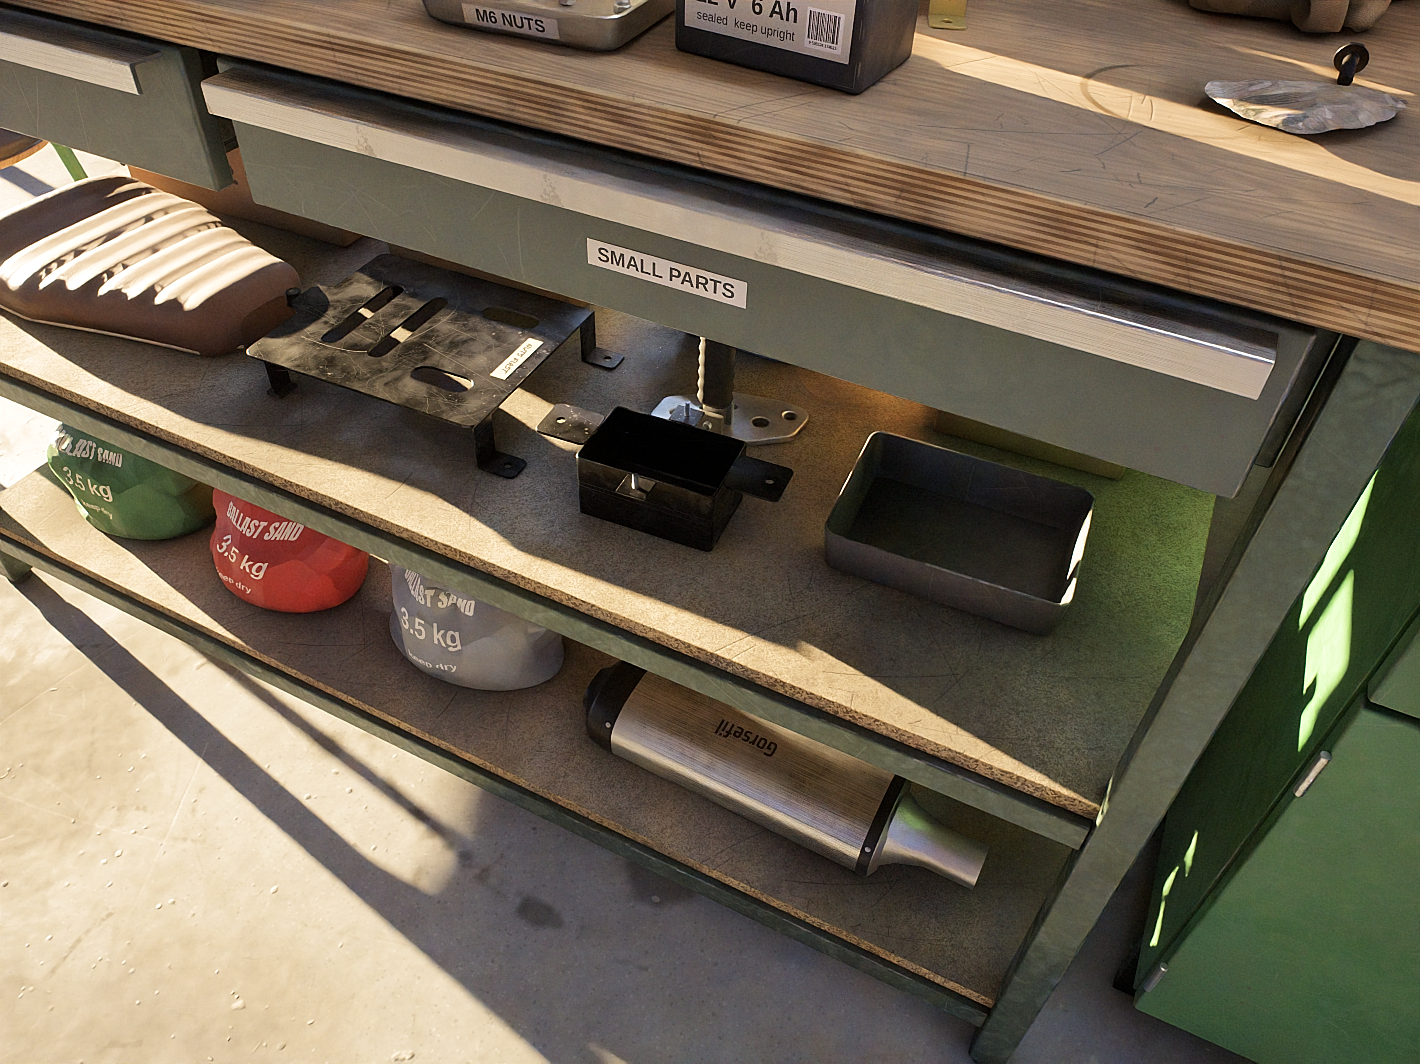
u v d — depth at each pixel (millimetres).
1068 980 1071
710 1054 1007
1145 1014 1047
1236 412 483
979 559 886
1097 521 930
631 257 587
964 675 797
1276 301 441
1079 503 901
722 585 858
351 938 1078
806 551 890
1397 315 422
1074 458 973
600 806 1067
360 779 1217
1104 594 865
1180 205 455
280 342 1009
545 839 1169
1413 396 448
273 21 595
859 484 930
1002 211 472
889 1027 1031
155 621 1260
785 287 554
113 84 655
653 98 521
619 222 544
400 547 902
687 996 1047
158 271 1085
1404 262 425
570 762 1104
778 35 534
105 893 1102
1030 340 509
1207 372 451
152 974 1042
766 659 802
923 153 484
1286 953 809
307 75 620
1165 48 607
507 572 865
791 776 1012
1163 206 454
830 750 1033
